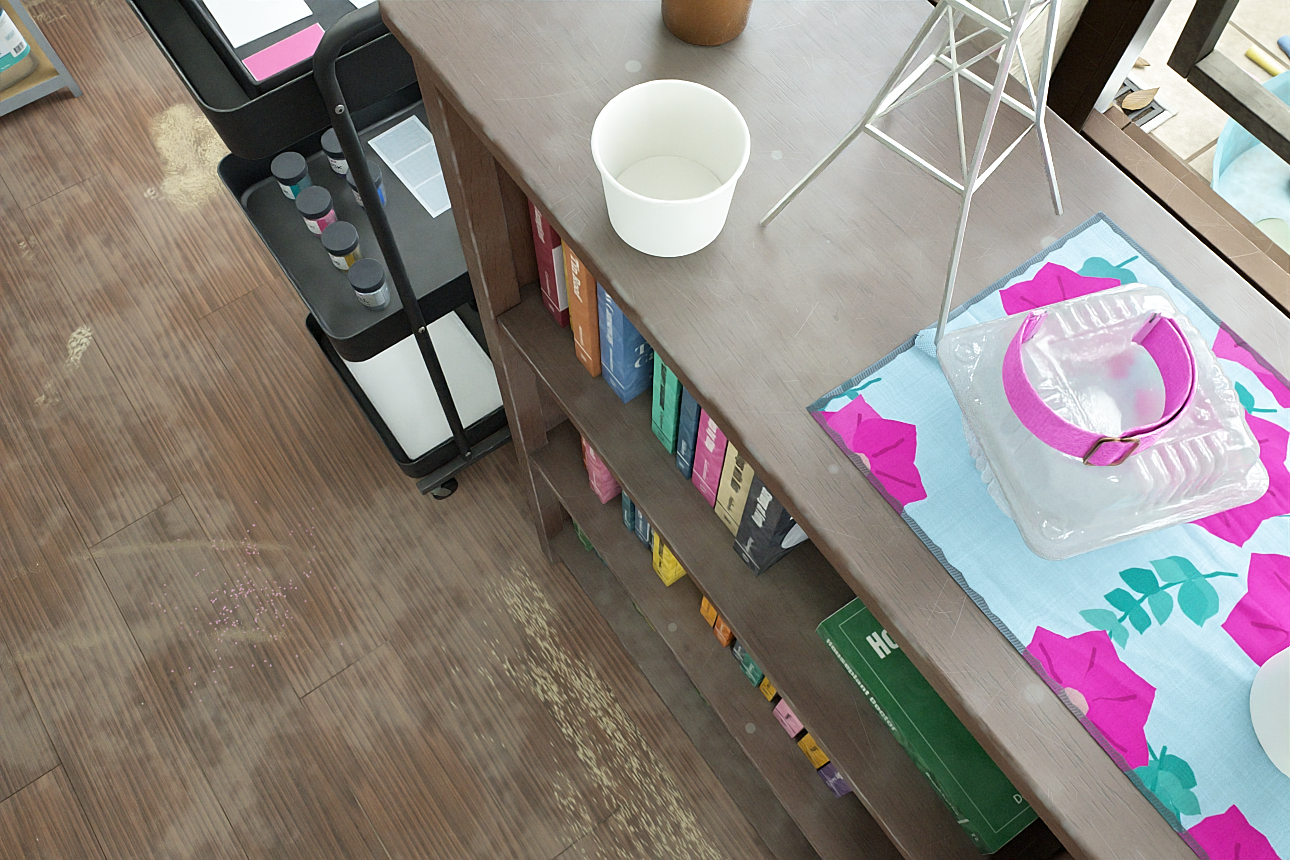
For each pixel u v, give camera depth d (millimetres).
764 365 587
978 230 628
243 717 1686
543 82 675
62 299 2020
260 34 1077
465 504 1847
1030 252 621
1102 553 540
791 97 671
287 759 1659
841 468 560
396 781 1646
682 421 868
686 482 958
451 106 762
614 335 891
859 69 682
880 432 569
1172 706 507
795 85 675
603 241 622
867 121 544
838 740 861
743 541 890
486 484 1863
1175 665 516
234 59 972
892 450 564
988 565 537
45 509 1836
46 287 2032
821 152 652
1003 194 639
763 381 583
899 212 633
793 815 1167
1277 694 481
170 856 1597
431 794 1638
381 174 1462
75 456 1880
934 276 613
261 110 964
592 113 664
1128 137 825
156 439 1895
